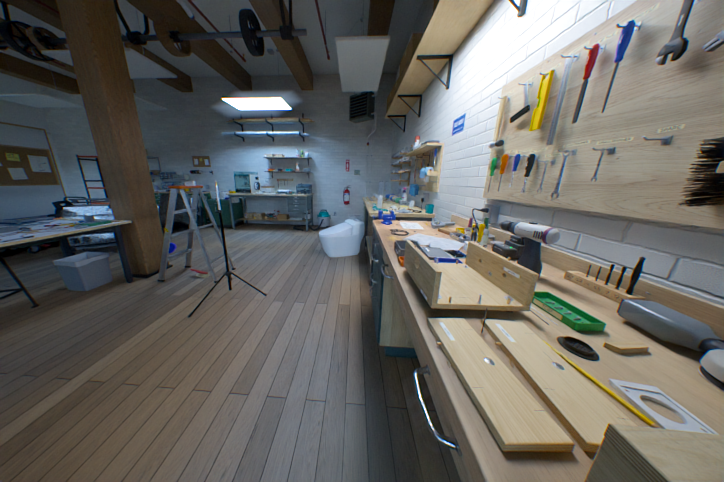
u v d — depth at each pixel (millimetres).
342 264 2788
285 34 2297
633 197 561
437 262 707
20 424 942
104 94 1901
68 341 1421
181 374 1193
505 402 278
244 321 1645
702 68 454
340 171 4839
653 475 123
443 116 1884
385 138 4593
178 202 4257
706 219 444
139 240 2249
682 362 361
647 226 554
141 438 898
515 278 498
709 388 315
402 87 2338
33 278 2292
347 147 4697
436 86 2071
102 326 1569
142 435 908
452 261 787
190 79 4564
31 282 2205
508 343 380
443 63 1853
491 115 1210
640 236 567
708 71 446
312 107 4547
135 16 2883
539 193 847
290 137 4734
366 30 3092
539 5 906
